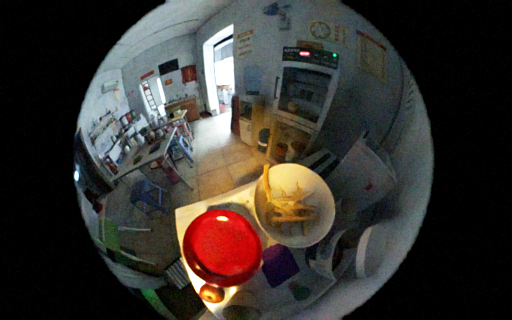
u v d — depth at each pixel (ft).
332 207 0.620
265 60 3.068
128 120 3.961
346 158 0.684
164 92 6.150
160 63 3.554
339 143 3.113
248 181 4.113
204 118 9.588
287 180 1.092
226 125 8.060
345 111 2.307
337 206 0.672
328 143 3.513
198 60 5.588
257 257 0.527
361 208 0.535
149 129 3.257
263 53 2.841
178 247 1.863
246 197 1.015
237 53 3.475
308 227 0.706
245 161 4.968
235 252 0.590
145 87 5.840
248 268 0.476
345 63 1.206
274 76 3.410
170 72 4.913
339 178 0.800
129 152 1.887
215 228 0.728
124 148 1.613
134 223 1.655
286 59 1.658
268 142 3.847
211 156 5.158
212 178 4.126
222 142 6.148
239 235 0.704
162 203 2.897
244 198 1.005
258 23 1.554
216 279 0.356
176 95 7.213
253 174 4.392
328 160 1.494
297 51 1.321
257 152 5.511
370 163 0.446
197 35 3.198
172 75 5.427
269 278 0.412
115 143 2.273
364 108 1.647
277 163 4.424
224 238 0.674
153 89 8.127
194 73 6.604
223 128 7.632
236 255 0.570
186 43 3.492
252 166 4.739
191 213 0.823
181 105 7.287
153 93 8.595
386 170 0.289
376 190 0.386
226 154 5.310
